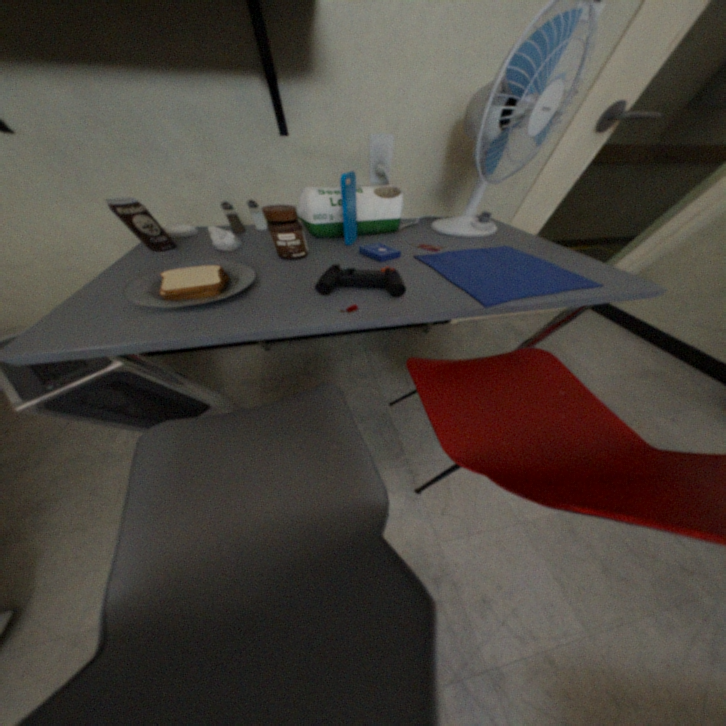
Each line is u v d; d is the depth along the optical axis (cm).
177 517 36.5
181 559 33.0
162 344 31.1
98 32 38.3
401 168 63.8
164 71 42.9
